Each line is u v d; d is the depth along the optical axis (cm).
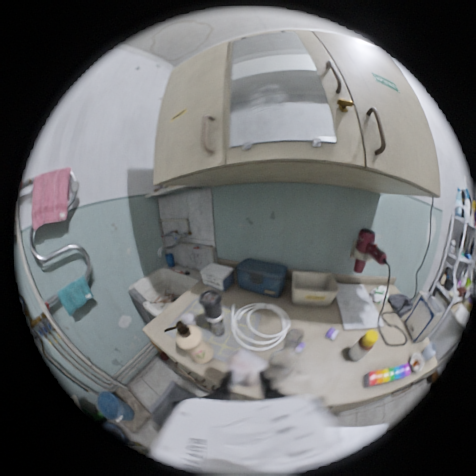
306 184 53.2
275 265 58.6
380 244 45.5
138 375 51.2
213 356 28.8
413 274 36.6
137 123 49.6
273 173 36.2
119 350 47.2
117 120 33.7
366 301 40.6
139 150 61.7
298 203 57.3
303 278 57.2
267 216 64.6
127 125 43.1
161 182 35.0
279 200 60.1
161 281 92.5
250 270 55.5
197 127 25.1
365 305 38.7
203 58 13.8
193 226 82.8
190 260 93.9
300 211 58.1
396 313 27.2
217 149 25.6
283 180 50.2
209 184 57.8
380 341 21.2
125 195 62.2
